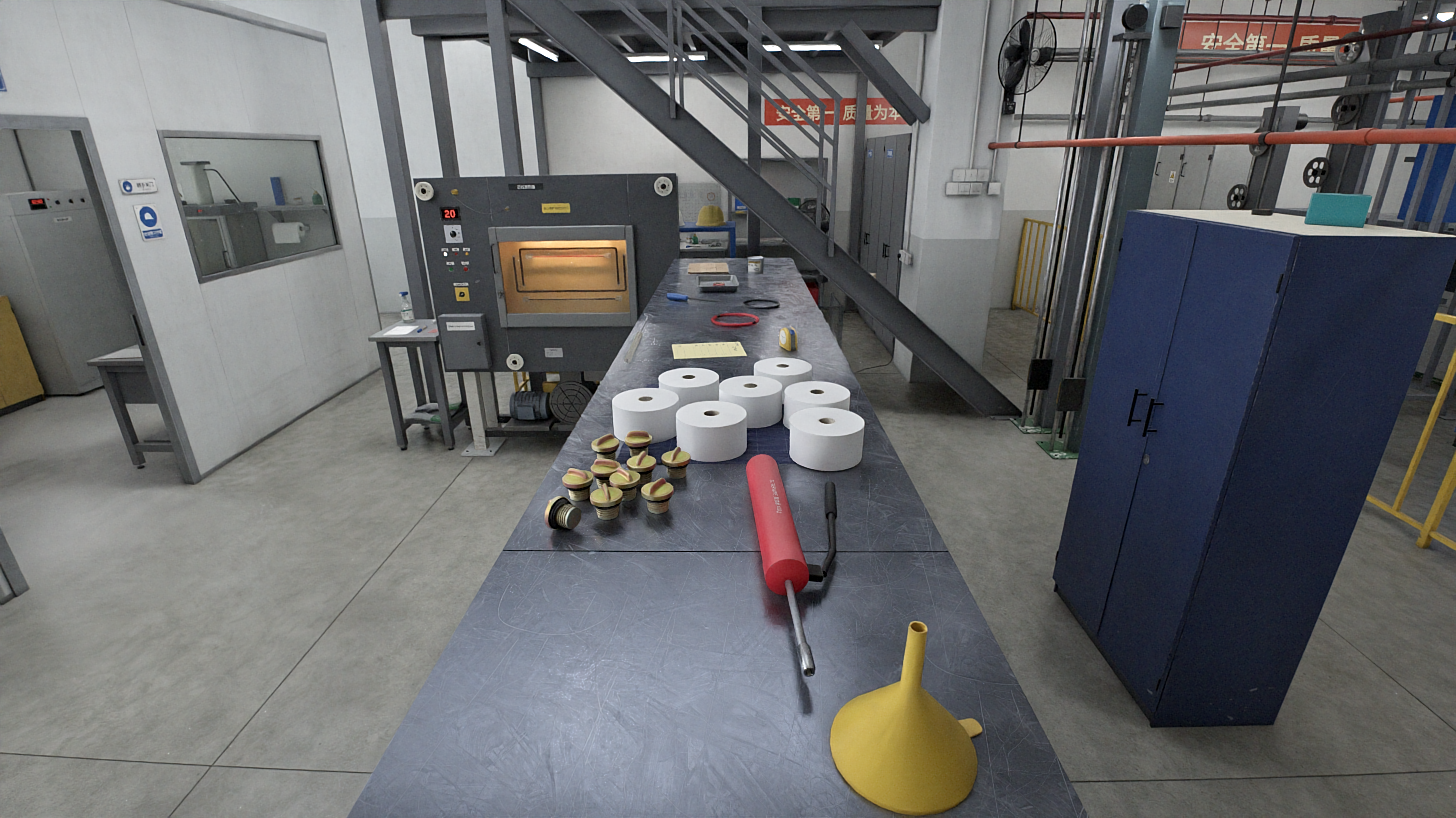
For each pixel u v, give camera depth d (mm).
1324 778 1921
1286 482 1786
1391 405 1695
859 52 4677
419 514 3512
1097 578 2441
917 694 585
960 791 568
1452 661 2348
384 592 2874
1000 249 7699
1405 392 1681
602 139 7365
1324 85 6943
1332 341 1636
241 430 4252
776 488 1003
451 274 3794
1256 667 2028
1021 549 3130
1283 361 1659
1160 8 3198
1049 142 3813
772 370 1499
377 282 8025
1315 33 6760
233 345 4182
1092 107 3790
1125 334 2262
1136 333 2198
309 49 4912
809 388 1380
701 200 7584
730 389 1381
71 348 5280
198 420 3896
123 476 3961
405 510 3553
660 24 4627
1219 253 1802
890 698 595
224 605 2785
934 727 580
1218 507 1821
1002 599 2780
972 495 3635
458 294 3833
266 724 2184
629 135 7343
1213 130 7152
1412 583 2796
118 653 2499
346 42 7048
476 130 7358
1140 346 2176
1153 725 2124
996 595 2806
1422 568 2896
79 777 1971
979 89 4591
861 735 598
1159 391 2076
